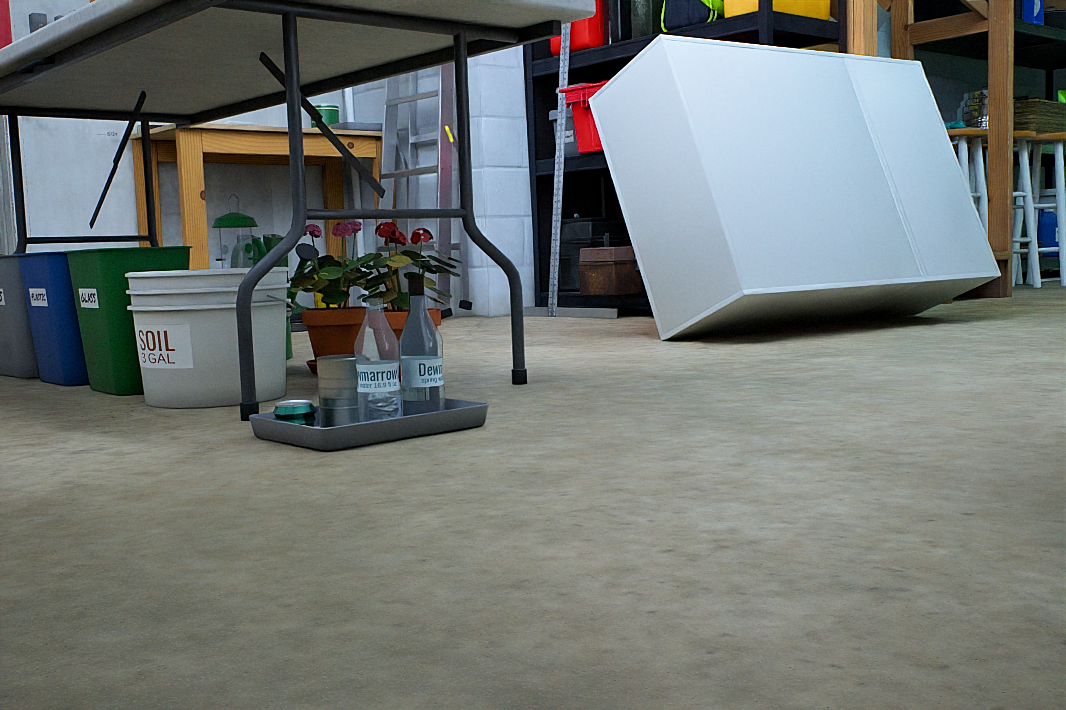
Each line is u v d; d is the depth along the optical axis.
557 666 0.731
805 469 1.333
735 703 0.662
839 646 0.749
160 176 4.843
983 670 0.699
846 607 0.828
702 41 3.188
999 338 2.917
